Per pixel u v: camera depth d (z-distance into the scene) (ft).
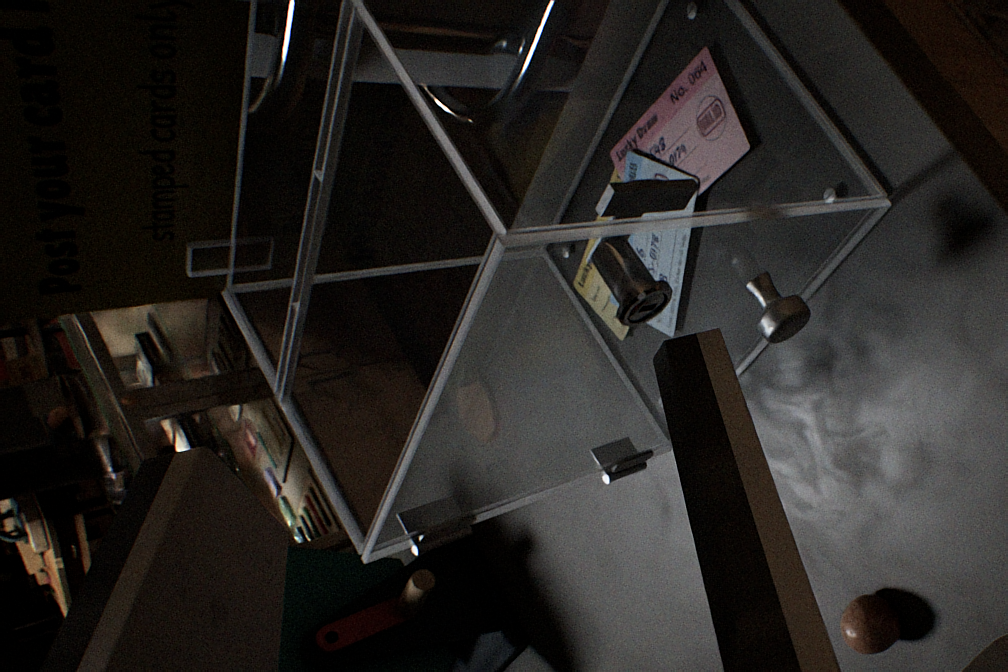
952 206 1.084
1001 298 1.074
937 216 1.103
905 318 1.183
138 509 0.293
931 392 1.188
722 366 0.303
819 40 1.150
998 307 1.080
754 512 0.248
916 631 1.337
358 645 2.137
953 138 1.065
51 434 12.806
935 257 1.122
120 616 0.256
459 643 2.630
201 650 0.287
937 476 1.222
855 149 1.160
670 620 1.819
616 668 2.045
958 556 1.238
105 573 0.272
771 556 0.235
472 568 2.394
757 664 0.210
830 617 1.466
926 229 1.120
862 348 1.250
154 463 0.312
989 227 1.057
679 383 0.299
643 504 1.764
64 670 0.244
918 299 1.159
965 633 1.270
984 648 1.253
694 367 0.305
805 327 1.315
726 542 0.241
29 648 22.868
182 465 0.309
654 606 1.847
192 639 0.284
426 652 2.284
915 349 1.186
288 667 2.086
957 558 1.240
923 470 1.237
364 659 2.141
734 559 0.236
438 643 2.265
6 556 23.377
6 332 8.450
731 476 0.260
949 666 1.310
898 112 1.099
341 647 2.070
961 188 1.068
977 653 1.265
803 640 0.213
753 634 0.216
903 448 1.251
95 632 0.253
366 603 2.203
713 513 0.250
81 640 0.251
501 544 2.290
